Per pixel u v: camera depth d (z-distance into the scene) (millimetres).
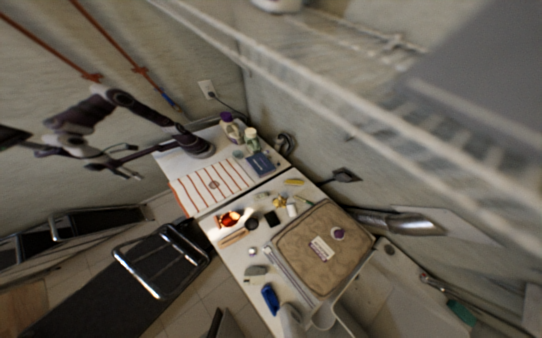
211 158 703
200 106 677
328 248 499
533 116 70
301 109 505
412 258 665
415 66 91
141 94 490
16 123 386
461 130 234
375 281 825
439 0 169
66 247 831
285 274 464
